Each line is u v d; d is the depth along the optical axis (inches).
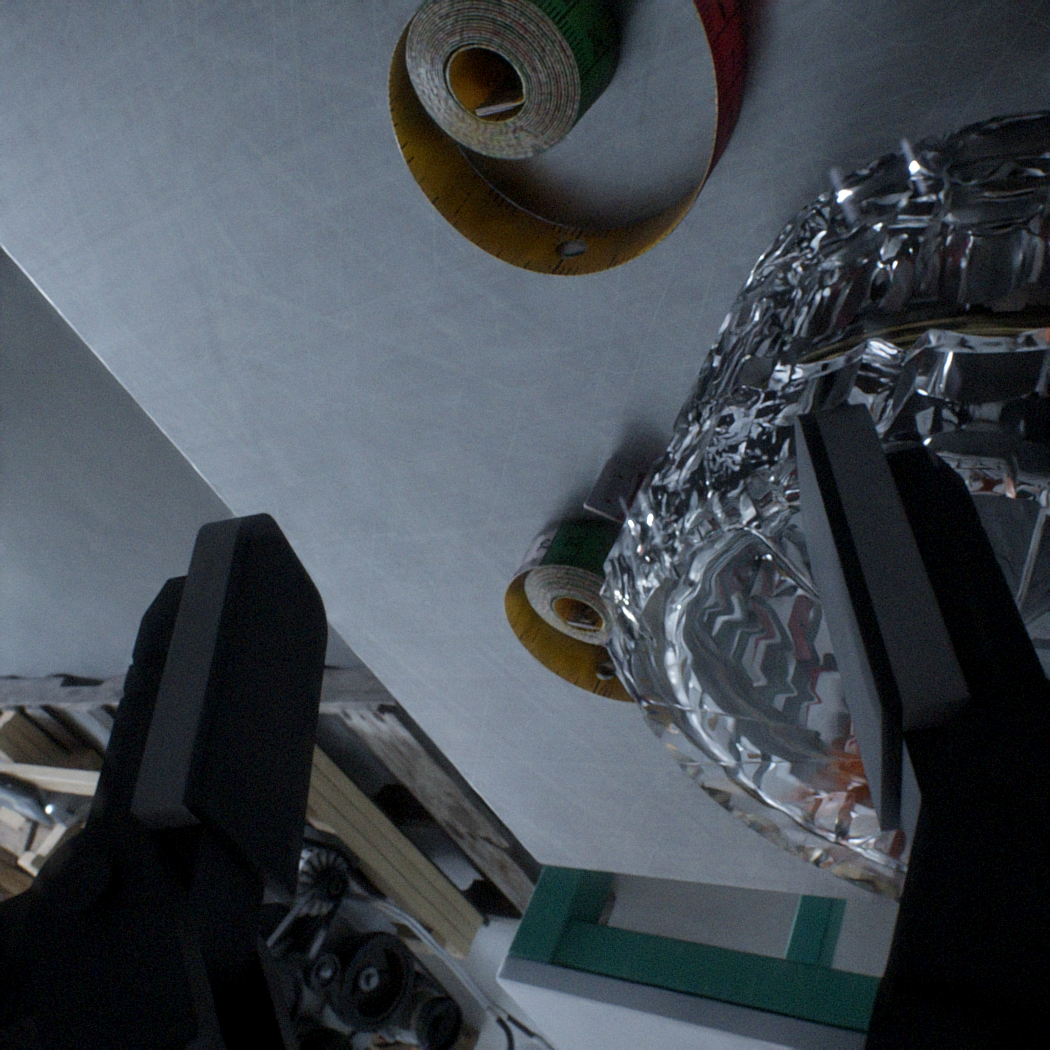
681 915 103.25
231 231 10.99
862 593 3.63
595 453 11.15
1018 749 3.05
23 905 3.82
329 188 10.07
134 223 11.49
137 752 4.14
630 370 10.16
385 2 8.49
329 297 11.10
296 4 8.83
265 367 12.33
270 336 11.91
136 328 12.78
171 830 3.87
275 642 4.61
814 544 4.51
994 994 2.70
